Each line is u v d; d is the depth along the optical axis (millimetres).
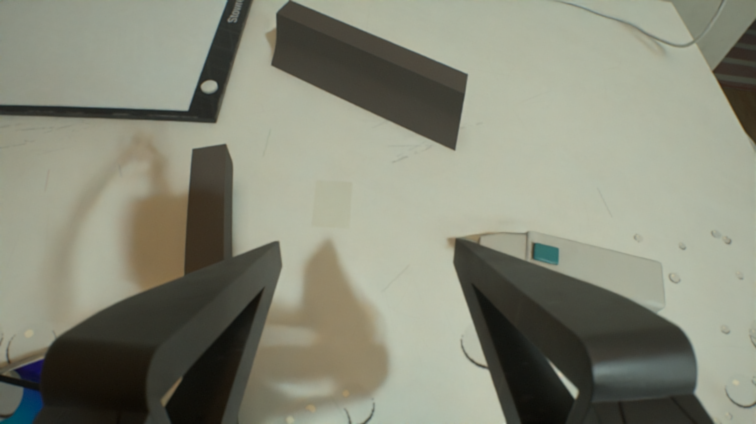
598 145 351
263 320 129
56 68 343
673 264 300
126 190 297
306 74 359
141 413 69
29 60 346
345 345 256
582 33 428
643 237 309
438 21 417
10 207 283
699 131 371
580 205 319
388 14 417
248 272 115
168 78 344
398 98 335
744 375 261
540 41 415
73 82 335
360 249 288
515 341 115
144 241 279
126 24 375
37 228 277
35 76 337
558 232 306
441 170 326
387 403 241
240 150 321
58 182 296
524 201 317
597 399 70
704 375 260
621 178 336
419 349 258
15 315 247
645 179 337
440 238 296
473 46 402
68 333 74
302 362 249
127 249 275
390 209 305
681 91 397
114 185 298
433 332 263
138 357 70
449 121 328
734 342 272
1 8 380
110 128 324
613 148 351
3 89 328
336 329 260
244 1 403
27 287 256
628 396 70
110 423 67
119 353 70
